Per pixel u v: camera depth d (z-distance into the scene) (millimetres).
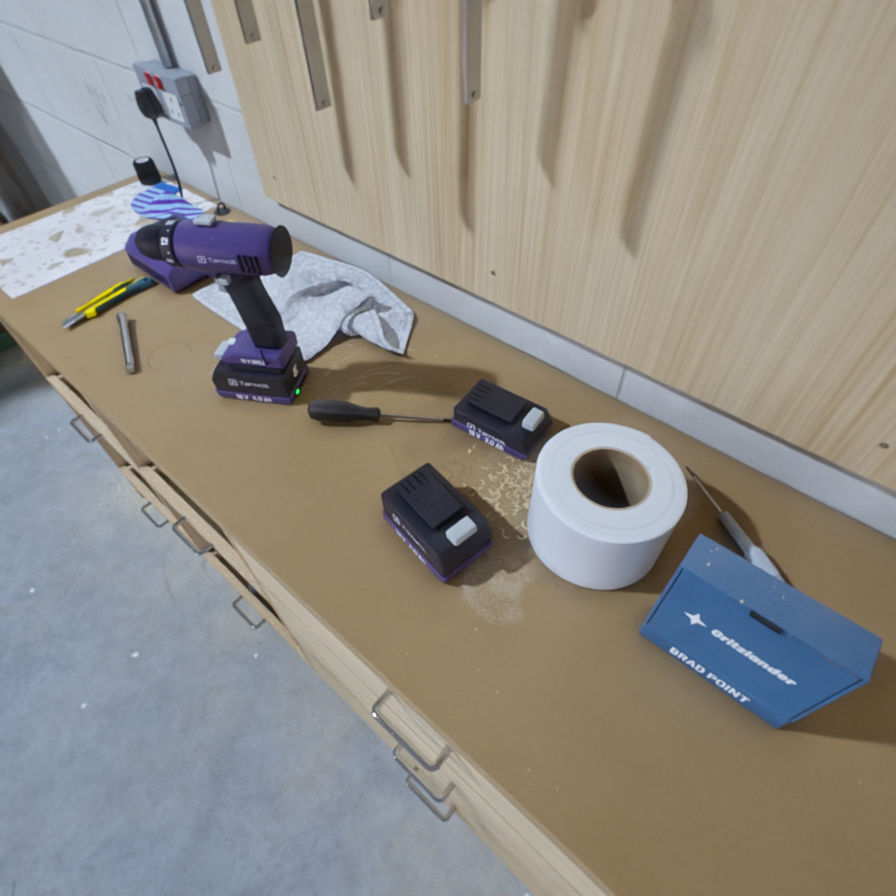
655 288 627
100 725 1345
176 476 720
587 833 463
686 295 607
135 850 1184
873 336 509
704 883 441
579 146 585
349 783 1253
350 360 860
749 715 519
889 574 608
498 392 743
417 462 726
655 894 437
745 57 448
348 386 822
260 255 621
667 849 455
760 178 492
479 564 628
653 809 473
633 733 511
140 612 1531
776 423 628
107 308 964
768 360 589
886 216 450
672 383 691
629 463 599
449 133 685
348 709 1356
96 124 1427
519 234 709
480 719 522
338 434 761
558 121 583
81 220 1177
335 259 1051
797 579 606
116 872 1161
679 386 687
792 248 509
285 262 654
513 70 582
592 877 452
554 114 581
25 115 1750
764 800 476
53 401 2089
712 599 456
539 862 718
